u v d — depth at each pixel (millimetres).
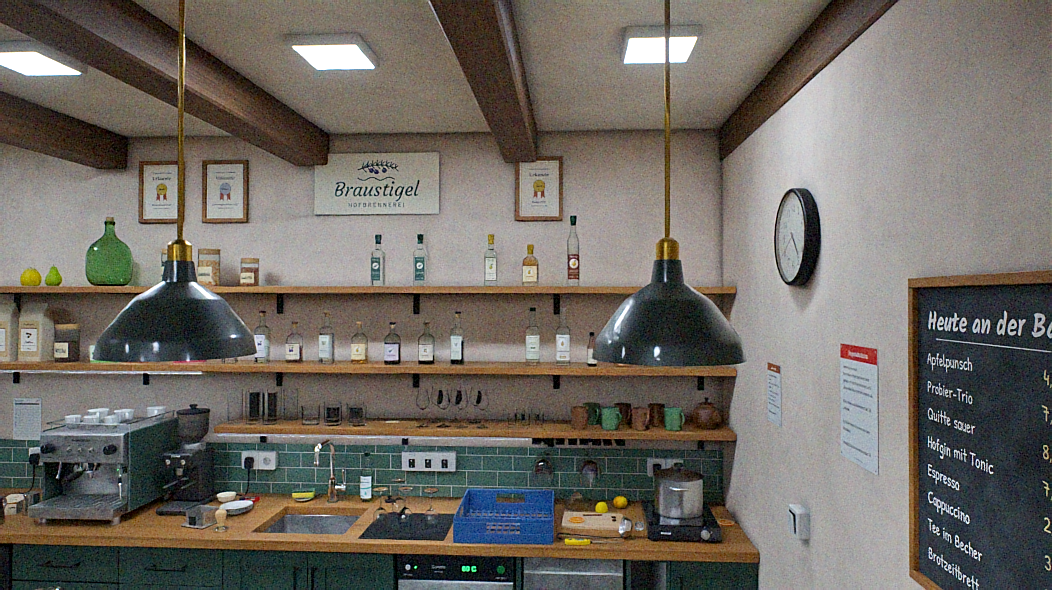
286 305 3252
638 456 3128
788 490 2170
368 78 2422
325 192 3228
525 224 3184
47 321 3181
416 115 2910
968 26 1190
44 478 2856
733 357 1063
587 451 3144
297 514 3039
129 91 2579
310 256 3248
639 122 3020
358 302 3230
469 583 2599
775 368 2301
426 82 2465
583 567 2572
